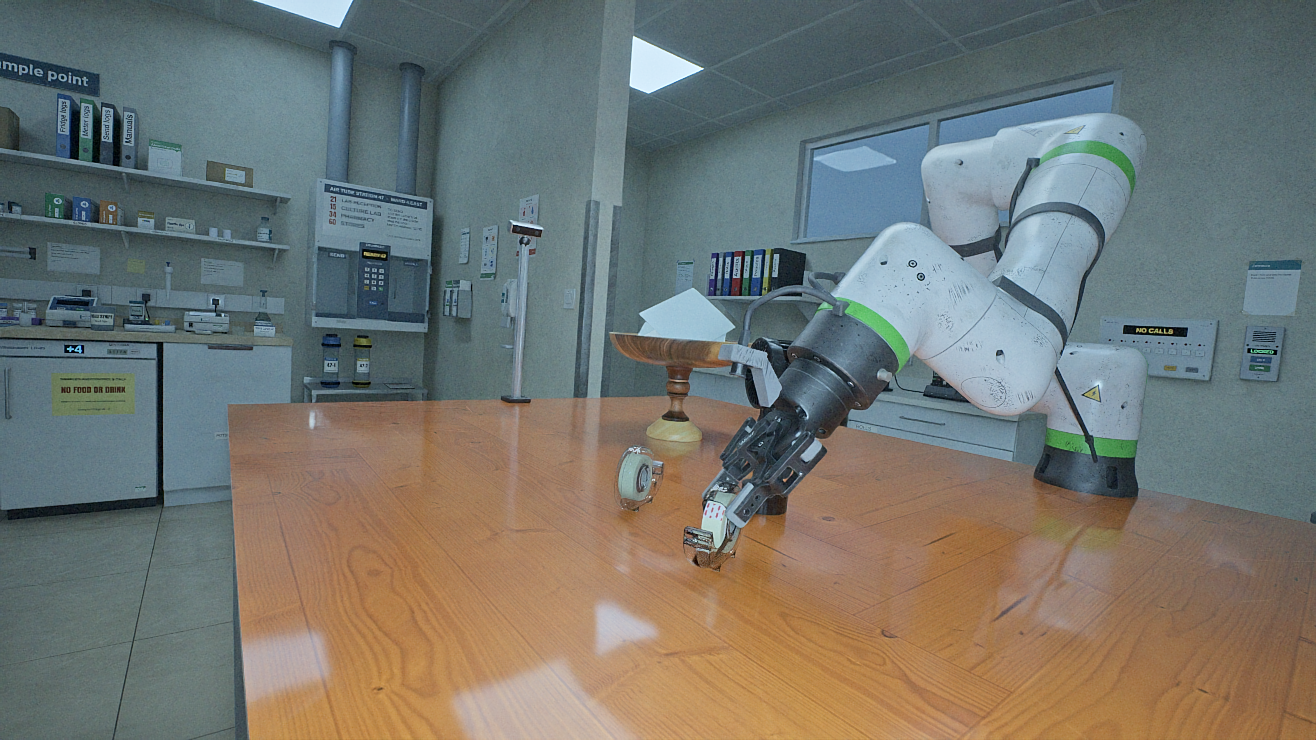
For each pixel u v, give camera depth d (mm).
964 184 873
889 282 547
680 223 4833
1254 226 2139
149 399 2739
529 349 2771
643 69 3504
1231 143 2189
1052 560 613
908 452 1192
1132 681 385
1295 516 2042
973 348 553
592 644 391
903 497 833
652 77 3609
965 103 3048
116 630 1774
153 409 2753
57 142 2662
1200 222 2267
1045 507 830
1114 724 338
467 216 3452
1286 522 828
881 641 422
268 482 681
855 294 555
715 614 447
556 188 2577
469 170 3437
